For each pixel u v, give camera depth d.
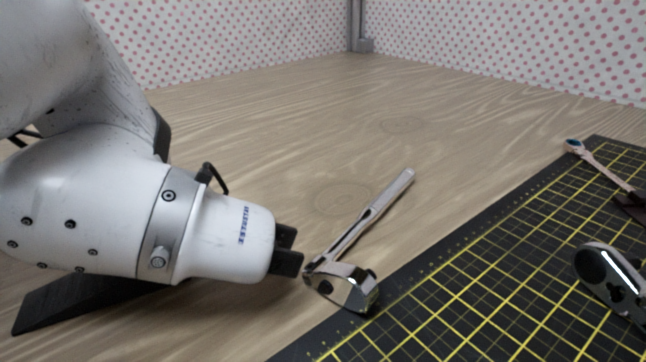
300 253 0.240
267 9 0.840
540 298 0.255
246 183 0.409
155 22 0.708
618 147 0.452
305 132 0.531
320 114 0.594
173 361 0.225
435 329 0.236
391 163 0.440
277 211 0.360
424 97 0.653
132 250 0.192
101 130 0.220
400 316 0.245
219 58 0.818
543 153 0.450
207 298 0.267
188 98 0.692
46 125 0.231
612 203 0.350
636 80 0.566
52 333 0.245
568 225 0.323
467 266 0.284
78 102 0.224
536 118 0.550
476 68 0.777
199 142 0.512
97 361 0.226
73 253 0.187
